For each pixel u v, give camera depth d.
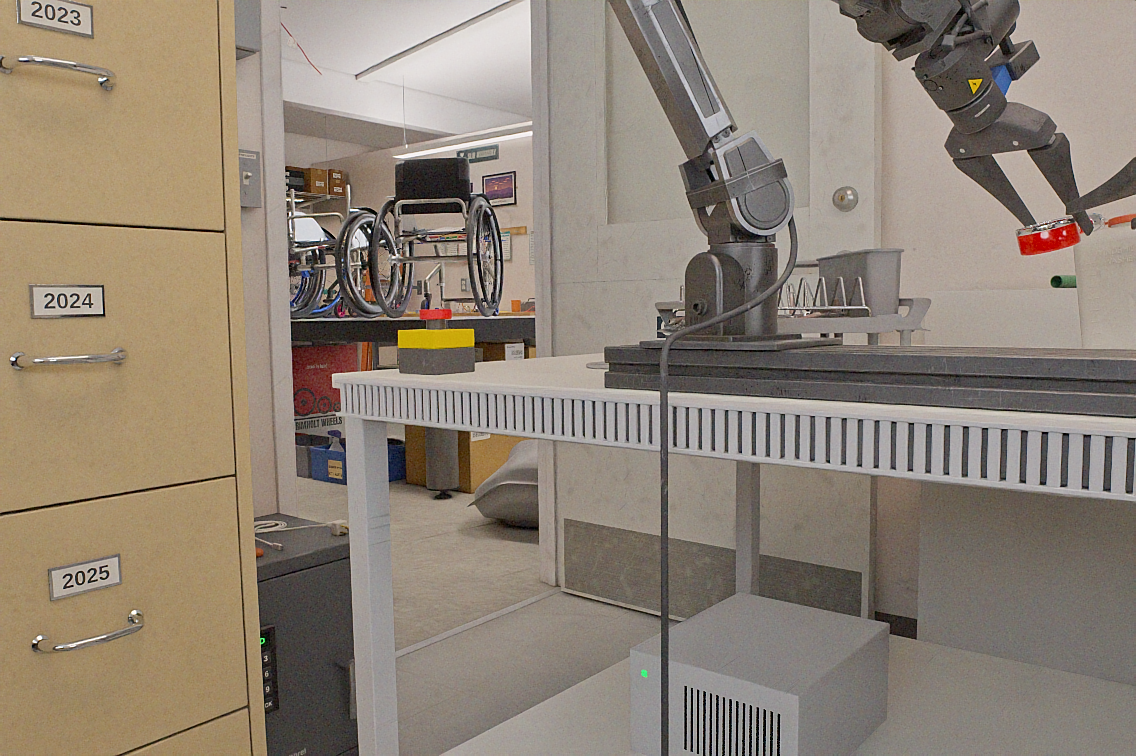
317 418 5.739
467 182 4.260
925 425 0.618
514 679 2.085
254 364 1.875
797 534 2.189
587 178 2.537
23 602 0.957
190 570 1.113
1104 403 0.580
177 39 1.069
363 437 1.099
